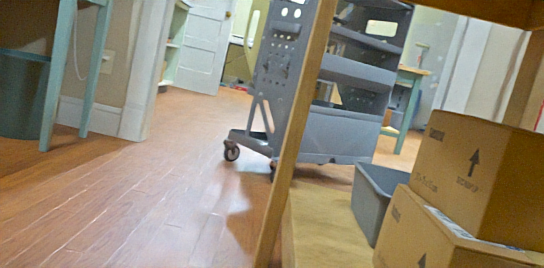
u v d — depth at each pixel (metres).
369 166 1.117
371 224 0.886
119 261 1.098
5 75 1.805
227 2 5.240
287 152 1.142
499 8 1.153
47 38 2.262
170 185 1.757
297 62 2.031
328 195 1.178
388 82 2.392
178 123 3.113
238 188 1.930
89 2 2.061
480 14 1.157
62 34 1.720
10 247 1.045
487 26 2.189
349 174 2.769
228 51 8.119
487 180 0.524
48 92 1.759
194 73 5.382
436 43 8.128
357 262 0.783
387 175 1.119
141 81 2.266
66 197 1.405
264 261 1.189
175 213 1.486
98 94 2.300
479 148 0.554
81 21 2.246
